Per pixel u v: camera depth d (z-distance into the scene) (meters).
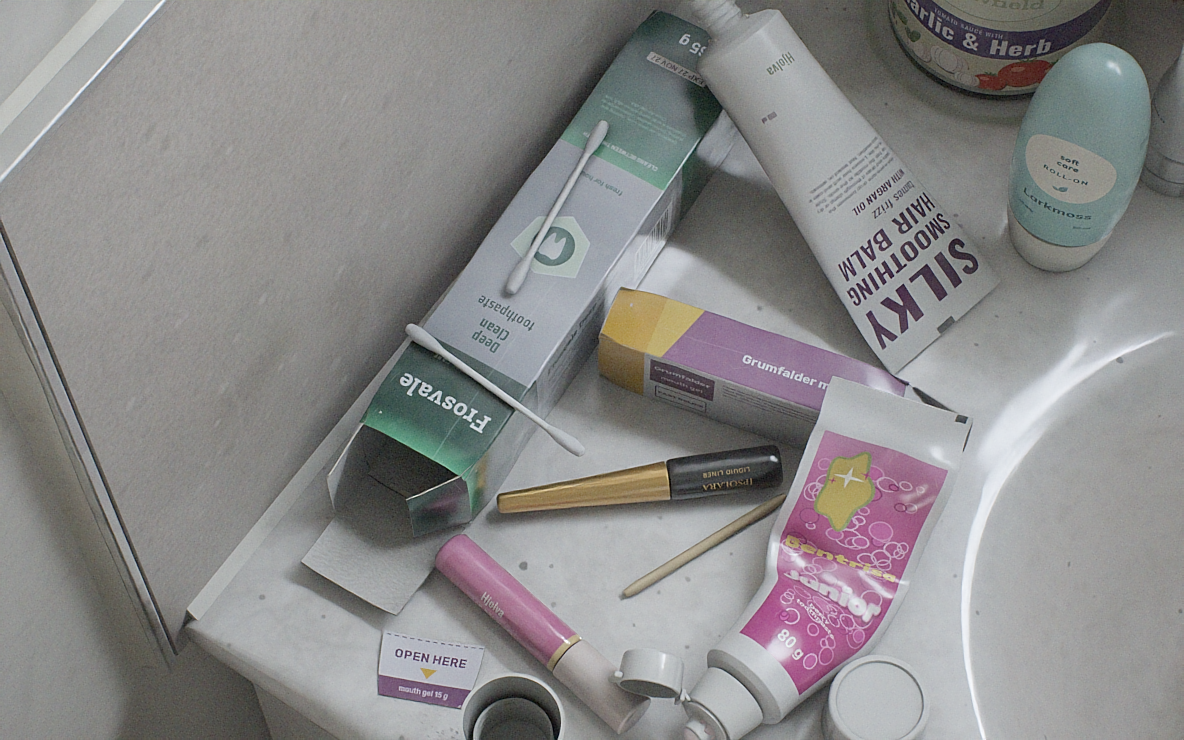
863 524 0.899
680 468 0.915
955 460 0.894
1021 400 0.941
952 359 0.949
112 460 0.783
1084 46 0.873
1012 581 0.927
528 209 0.927
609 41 0.964
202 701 1.000
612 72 0.952
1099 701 0.970
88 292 0.710
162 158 0.705
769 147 0.926
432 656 0.899
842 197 0.931
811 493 0.893
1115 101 0.867
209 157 0.730
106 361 0.743
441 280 0.947
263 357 0.841
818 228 0.932
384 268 0.891
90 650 0.876
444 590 0.911
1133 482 0.963
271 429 0.881
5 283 0.663
